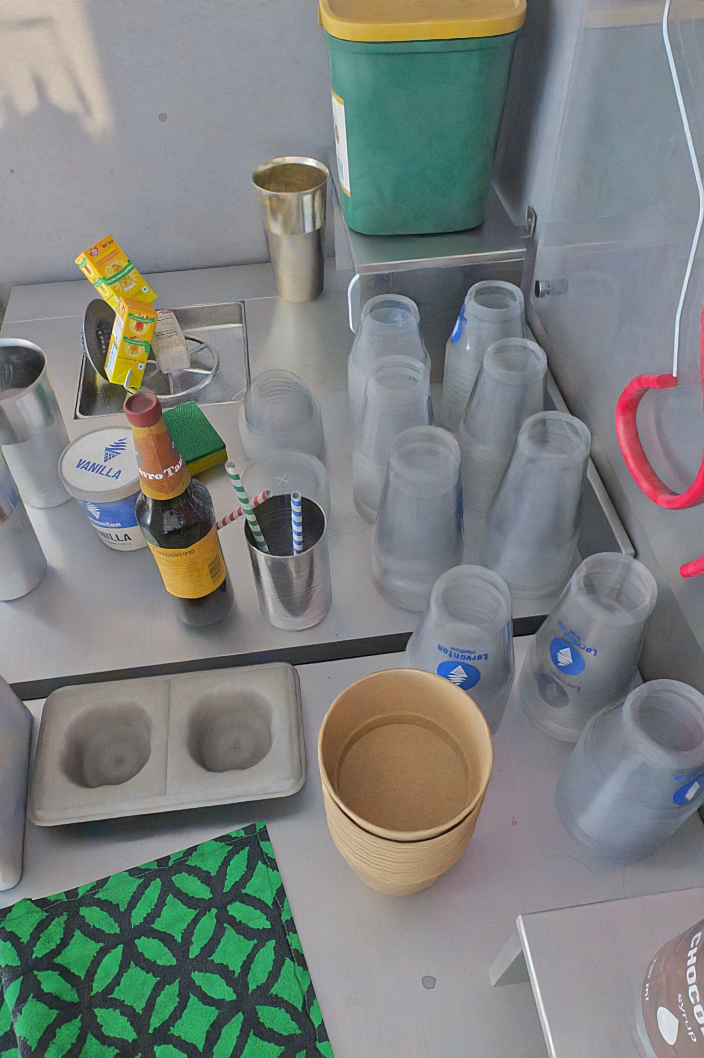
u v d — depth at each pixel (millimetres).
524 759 670
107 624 768
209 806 649
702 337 481
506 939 580
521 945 446
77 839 634
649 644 703
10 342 791
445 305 902
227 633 759
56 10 906
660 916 421
